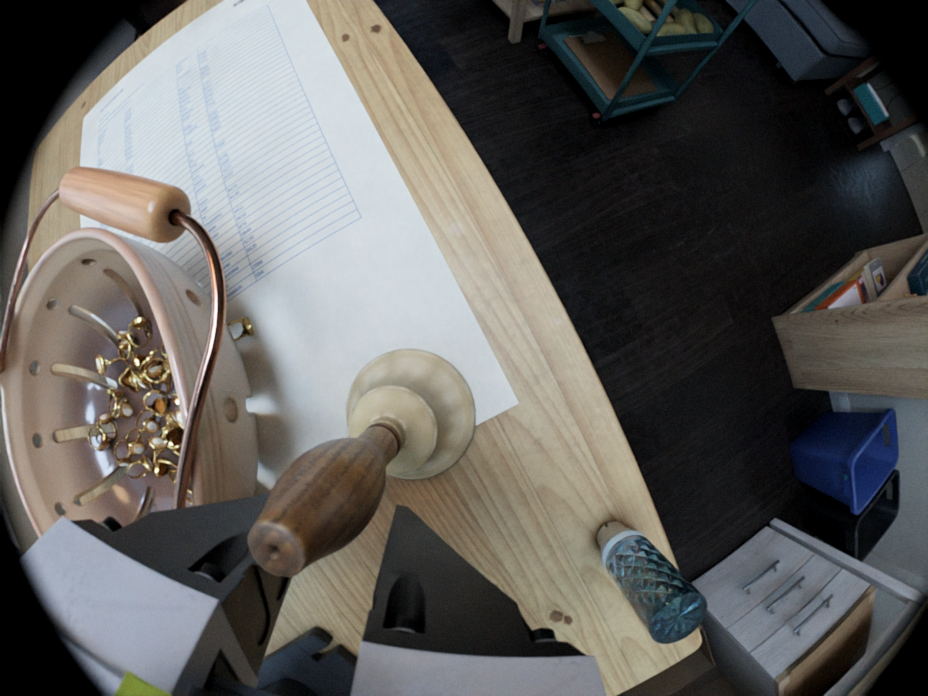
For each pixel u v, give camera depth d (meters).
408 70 0.208
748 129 1.043
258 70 0.202
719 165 1.038
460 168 0.211
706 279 1.040
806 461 0.975
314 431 0.210
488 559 0.216
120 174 0.100
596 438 0.218
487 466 0.215
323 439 0.211
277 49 0.203
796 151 1.055
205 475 0.119
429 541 0.089
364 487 0.078
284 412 0.209
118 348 0.182
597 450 0.218
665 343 1.036
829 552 0.748
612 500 0.219
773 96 1.049
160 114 0.198
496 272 0.213
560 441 0.217
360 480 0.078
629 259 1.027
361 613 0.213
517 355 0.215
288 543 0.054
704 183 1.035
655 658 0.224
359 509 0.074
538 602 0.218
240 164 0.204
